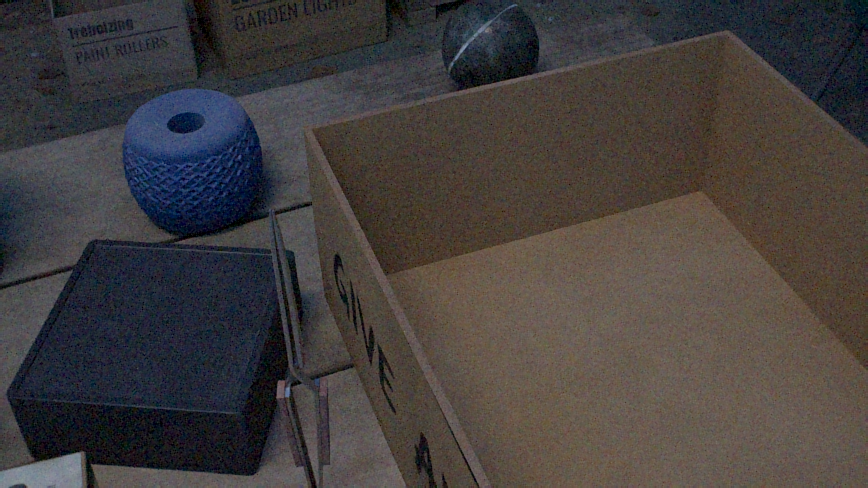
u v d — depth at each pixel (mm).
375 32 2429
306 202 727
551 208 677
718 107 671
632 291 645
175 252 615
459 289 650
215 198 676
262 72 2368
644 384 589
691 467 546
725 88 659
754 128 639
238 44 2301
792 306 633
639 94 647
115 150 774
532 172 653
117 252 616
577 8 2553
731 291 643
